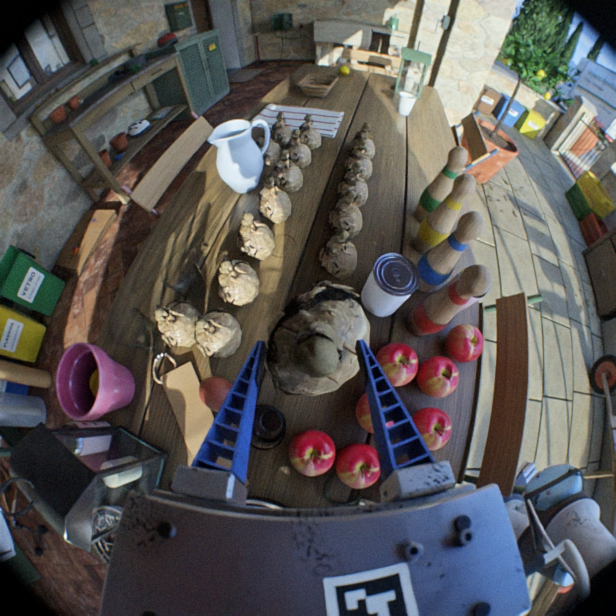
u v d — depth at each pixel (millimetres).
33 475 128
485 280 250
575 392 1067
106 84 1063
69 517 121
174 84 1630
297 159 585
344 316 139
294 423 395
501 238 1500
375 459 314
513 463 294
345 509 69
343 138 683
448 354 416
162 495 68
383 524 55
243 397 112
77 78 762
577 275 1423
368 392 126
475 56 787
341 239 413
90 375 363
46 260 1308
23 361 1097
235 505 70
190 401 399
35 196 1014
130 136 1547
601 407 993
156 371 422
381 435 98
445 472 72
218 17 1876
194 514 56
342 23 1946
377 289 379
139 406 394
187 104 1753
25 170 829
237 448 88
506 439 330
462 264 513
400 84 946
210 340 391
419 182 611
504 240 1495
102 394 289
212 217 553
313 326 115
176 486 68
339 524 56
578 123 1585
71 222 1468
